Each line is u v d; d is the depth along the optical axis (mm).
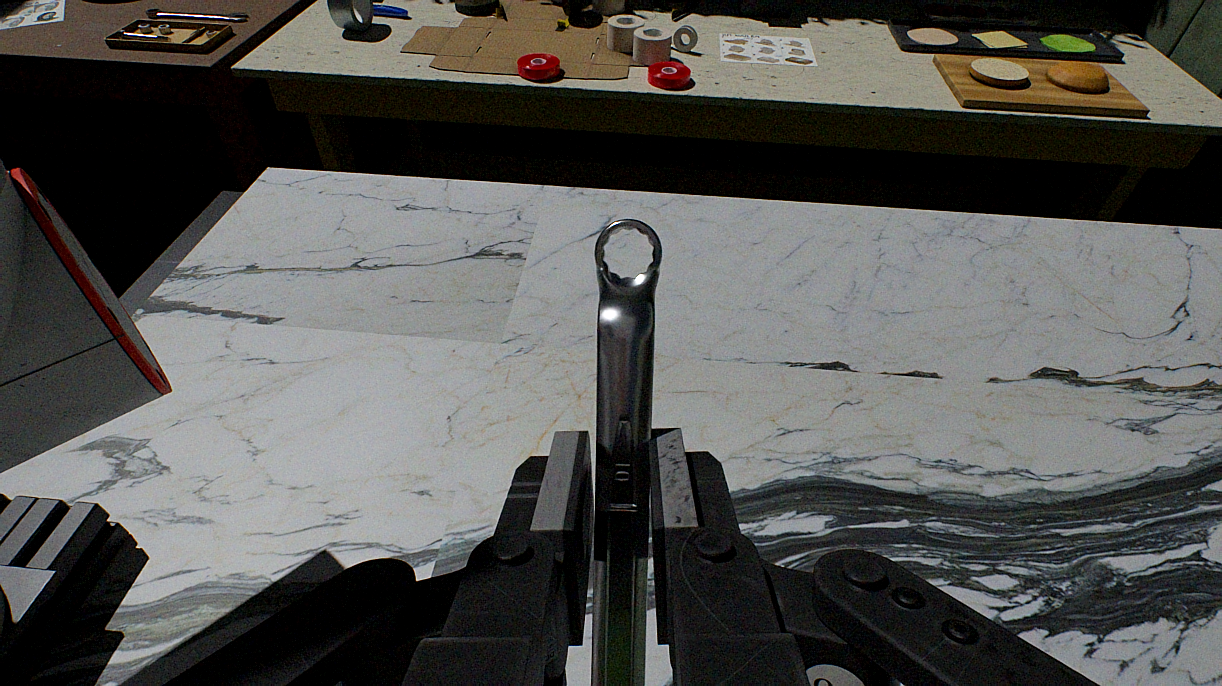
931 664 67
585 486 118
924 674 67
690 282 618
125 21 1439
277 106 1363
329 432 487
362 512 440
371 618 78
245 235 663
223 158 2130
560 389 520
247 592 400
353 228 674
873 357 550
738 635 66
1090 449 485
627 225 137
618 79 1252
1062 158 1257
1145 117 1161
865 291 612
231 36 1384
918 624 72
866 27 1471
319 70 1265
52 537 381
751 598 78
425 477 460
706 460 121
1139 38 1443
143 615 389
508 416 500
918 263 644
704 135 1304
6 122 2123
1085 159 1253
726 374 534
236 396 511
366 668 80
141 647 376
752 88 1231
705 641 65
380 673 80
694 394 518
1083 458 479
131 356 271
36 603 349
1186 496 457
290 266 628
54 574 359
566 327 572
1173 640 386
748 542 88
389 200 712
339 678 74
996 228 688
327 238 661
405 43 1369
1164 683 369
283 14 1493
